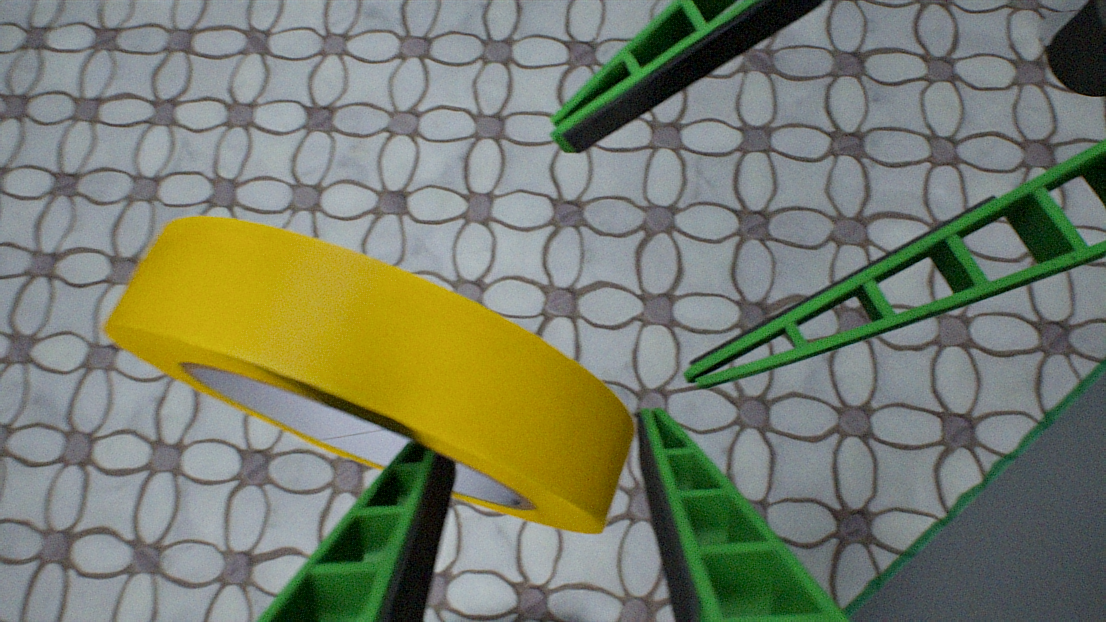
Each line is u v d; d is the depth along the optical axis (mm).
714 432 395
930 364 395
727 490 115
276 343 111
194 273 120
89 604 398
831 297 133
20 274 454
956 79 437
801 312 135
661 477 122
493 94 460
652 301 417
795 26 456
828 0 458
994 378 391
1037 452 380
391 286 115
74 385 432
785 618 85
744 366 138
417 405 112
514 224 436
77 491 414
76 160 472
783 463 388
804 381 399
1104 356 389
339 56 476
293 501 404
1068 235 121
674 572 105
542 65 463
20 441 425
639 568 380
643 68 151
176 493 410
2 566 407
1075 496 373
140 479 414
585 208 435
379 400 110
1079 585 362
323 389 109
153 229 454
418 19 479
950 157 425
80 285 448
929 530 374
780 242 420
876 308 132
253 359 110
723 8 161
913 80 439
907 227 416
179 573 398
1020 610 361
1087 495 373
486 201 441
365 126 461
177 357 138
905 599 367
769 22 152
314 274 115
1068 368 389
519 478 123
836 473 385
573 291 422
